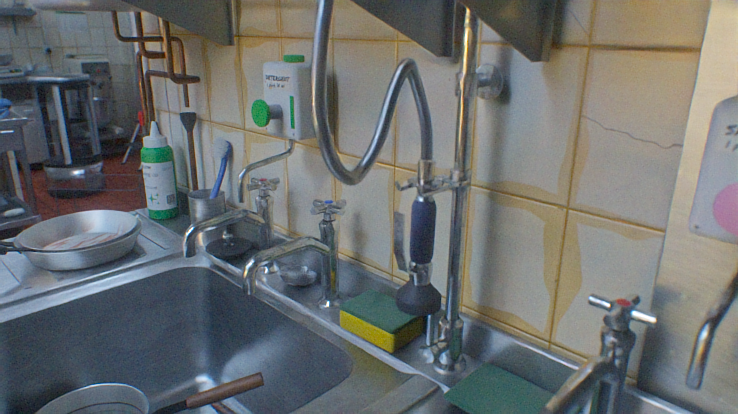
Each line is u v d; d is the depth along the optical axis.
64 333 1.038
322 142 0.517
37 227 1.243
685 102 0.575
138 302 1.132
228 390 1.009
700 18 0.549
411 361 0.827
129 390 1.056
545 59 0.650
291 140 0.970
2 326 0.958
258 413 1.135
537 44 0.641
